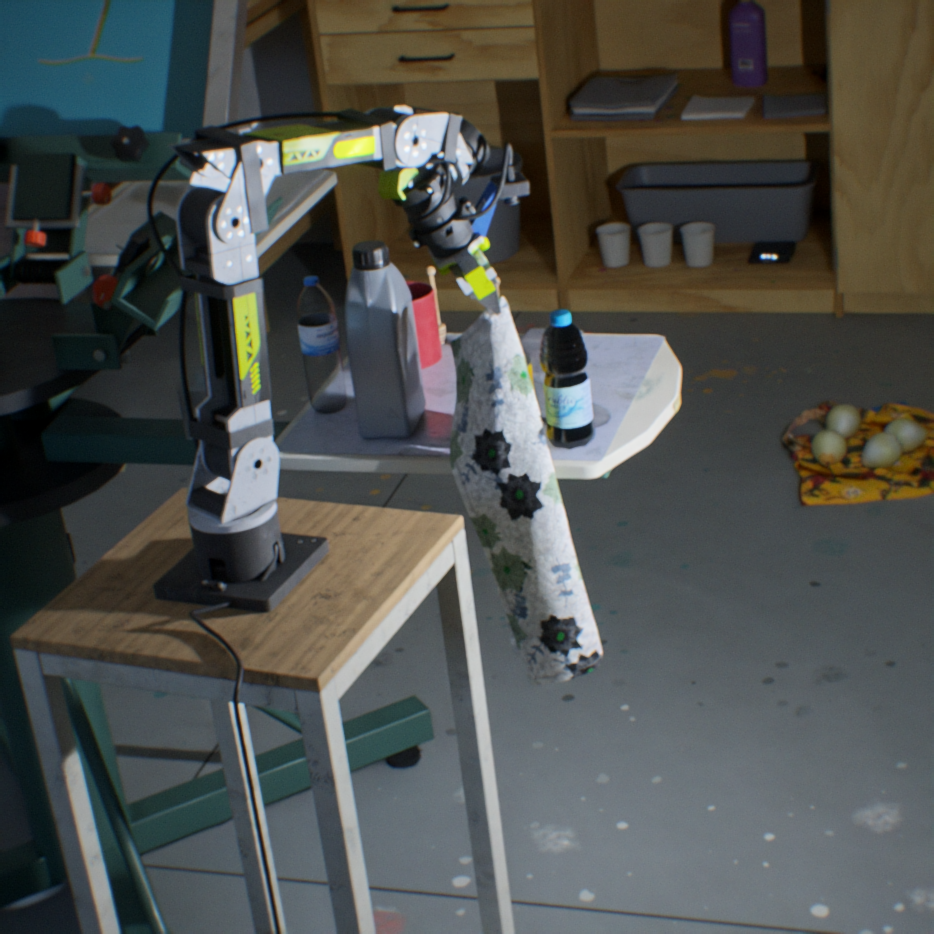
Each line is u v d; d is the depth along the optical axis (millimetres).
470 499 2357
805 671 3444
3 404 2572
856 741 3237
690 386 4600
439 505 4185
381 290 2363
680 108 4932
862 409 4305
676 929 2862
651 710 3387
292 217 3297
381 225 5383
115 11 3036
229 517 2071
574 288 5045
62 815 2172
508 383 2283
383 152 2094
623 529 3996
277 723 3480
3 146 2976
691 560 3848
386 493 4265
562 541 2331
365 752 3256
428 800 3220
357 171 5198
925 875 2910
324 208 5559
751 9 4953
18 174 2922
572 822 3122
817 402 4443
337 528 2222
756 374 4621
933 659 3434
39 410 2869
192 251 2025
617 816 3124
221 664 1978
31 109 3054
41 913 3063
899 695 3345
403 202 2164
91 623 2085
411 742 3295
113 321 2581
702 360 4731
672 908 2905
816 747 3234
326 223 5803
